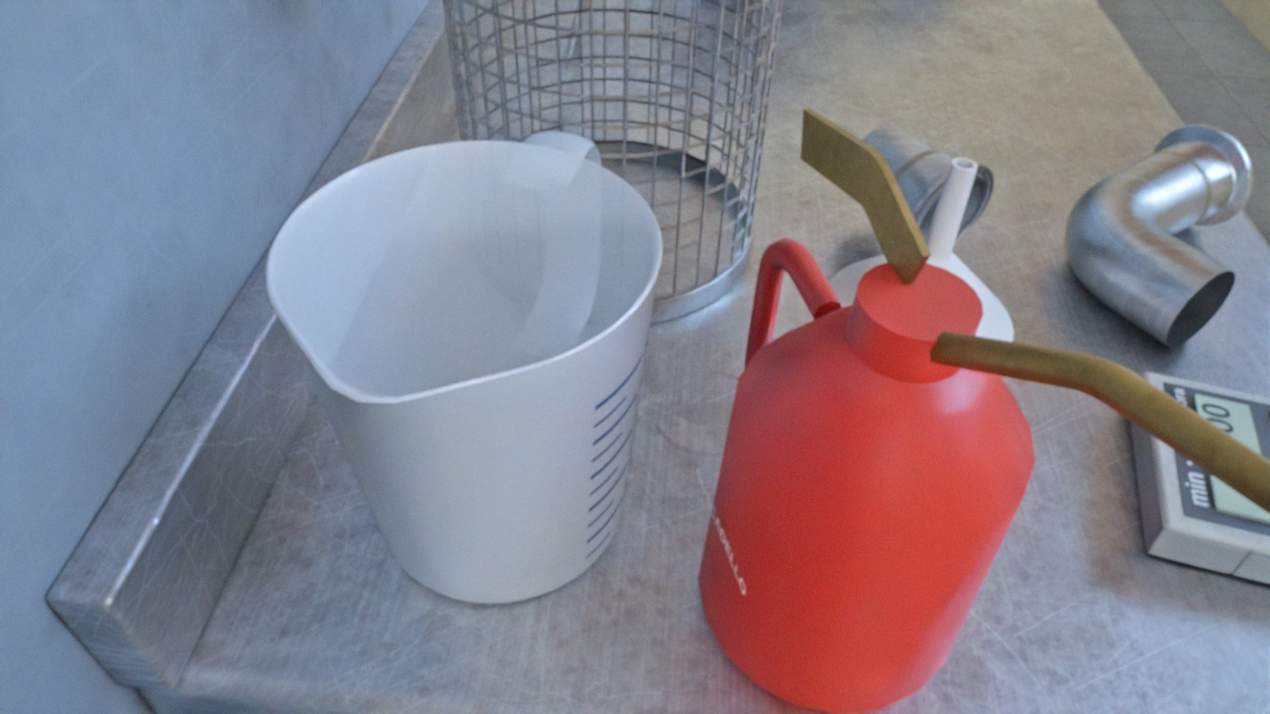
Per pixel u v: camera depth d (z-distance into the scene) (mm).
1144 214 378
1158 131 502
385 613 276
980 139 491
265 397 298
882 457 196
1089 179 464
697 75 539
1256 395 325
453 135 483
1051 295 394
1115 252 368
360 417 201
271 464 307
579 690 259
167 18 255
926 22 602
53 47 211
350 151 376
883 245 207
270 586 282
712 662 266
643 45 568
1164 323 354
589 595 282
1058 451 328
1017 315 384
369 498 255
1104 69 557
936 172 378
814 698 250
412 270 283
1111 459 326
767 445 211
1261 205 2058
